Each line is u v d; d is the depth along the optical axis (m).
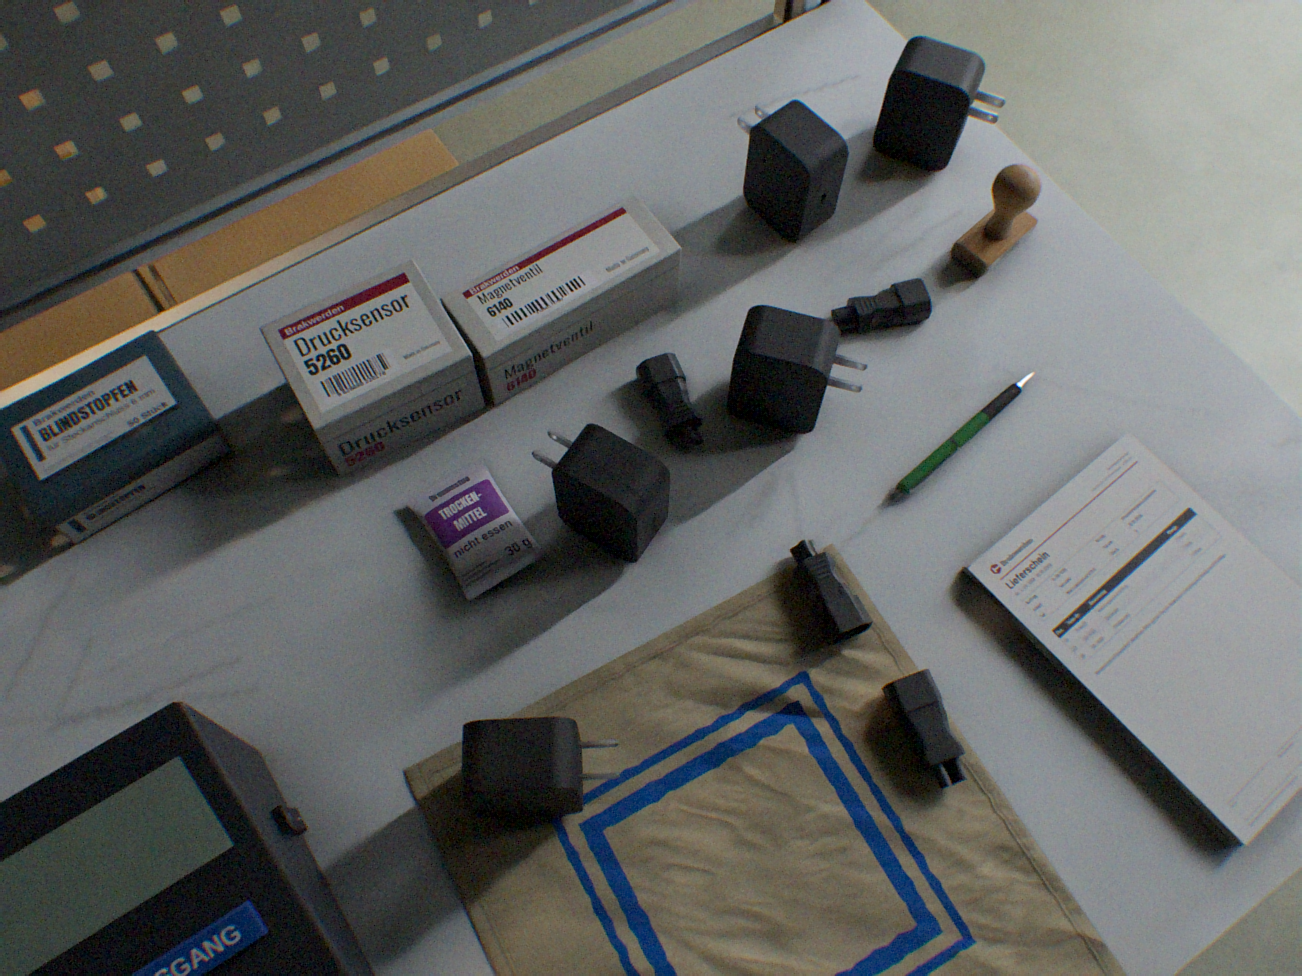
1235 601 0.660
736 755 0.630
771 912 0.594
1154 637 0.650
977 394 0.735
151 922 0.509
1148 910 0.597
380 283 0.690
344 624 0.662
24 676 0.647
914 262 0.781
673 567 0.680
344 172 1.394
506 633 0.661
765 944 0.587
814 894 0.598
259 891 0.521
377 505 0.696
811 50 0.868
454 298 0.692
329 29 0.652
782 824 0.614
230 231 1.353
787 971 0.581
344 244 0.783
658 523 0.666
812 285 0.771
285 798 0.618
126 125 2.003
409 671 0.650
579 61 2.080
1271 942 1.427
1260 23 2.139
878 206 0.802
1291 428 0.726
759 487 0.704
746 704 0.642
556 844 0.608
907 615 0.668
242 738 0.632
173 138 0.649
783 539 0.688
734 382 0.685
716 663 0.653
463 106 0.766
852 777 0.625
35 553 0.680
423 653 0.655
